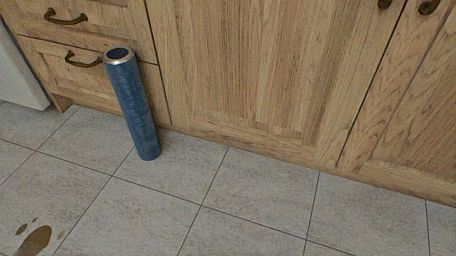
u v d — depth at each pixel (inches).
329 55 23.41
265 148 33.84
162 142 40.40
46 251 30.64
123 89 29.40
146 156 37.36
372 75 23.18
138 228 32.23
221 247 30.79
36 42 34.45
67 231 32.06
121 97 30.26
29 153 39.29
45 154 39.16
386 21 20.10
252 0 22.27
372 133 27.15
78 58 33.90
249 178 36.42
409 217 32.87
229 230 32.01
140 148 36.27
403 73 22.23
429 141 25.73
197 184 35.90
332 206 33.83
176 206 33.96
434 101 23.00
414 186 30.07
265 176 36.60
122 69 27.78
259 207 33.81
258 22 23.35
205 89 30.53
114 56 29.14
